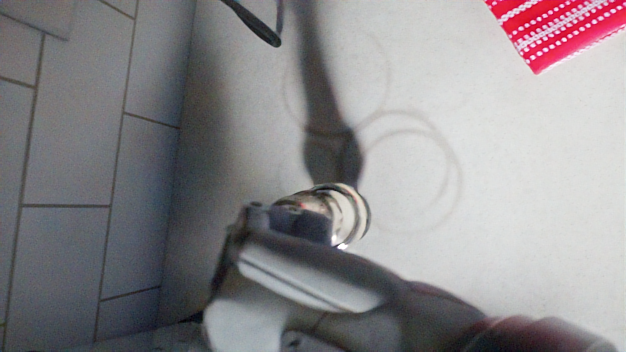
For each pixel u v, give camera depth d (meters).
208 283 0.401
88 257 0.331
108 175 0.342
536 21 0.311
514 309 0.316
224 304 0.135
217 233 0.401
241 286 0.134
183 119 0.421
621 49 0.304
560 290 0.307
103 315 0.351
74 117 0.307
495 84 0.331
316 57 0.380
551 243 0.311
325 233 0.174
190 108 0.419
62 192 0.304
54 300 0.306
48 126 0.289
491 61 0.333
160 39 0.382
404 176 0.349
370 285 0.118
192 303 0.405
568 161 0.311
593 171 0.305
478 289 0.325
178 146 0.421
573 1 0.305
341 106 0.370
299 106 0.382
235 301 0.133
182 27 0.408
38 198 0.287
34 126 0.279
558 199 0.312
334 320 0.119
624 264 0.296
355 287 0.119
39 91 0.280
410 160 0.348
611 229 0.299
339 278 0.121
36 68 0.276
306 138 0.378
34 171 0.282
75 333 0.326
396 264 0.346
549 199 0.313
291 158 0.382
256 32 0.394
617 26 0.292
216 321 0.139
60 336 0.313
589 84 0.310
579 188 0.308
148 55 0.370
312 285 0.122
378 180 0.355
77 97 0.308
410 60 0.353
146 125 0.376
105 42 0.326
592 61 0.310
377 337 0.111
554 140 0.315
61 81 0.294
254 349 0.130
